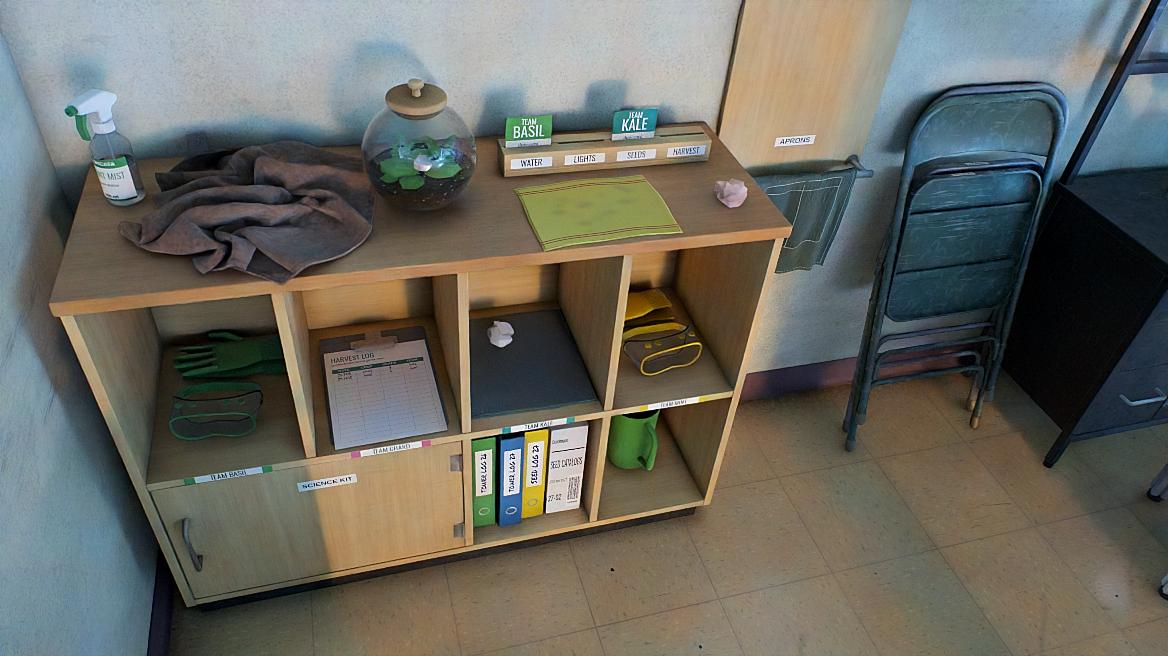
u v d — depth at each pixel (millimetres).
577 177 1580
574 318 1852
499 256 1367
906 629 1929
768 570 2023
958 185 2037
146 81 1433
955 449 2382
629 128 1601
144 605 1671
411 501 1727
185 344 1772
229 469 1528
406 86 1367
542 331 1888
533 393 1734
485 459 1779
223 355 1708
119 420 1385
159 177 1396
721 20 1664
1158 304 1964
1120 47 2007
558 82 1651
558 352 1837
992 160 2066
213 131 1521
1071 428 2251
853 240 2178
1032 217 2120
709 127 1784
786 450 2330
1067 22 1912
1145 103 2155
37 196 1382
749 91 1769
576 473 1900
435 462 1670
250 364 1704
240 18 1410
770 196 1874
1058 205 2204
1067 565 2102
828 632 1908
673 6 1616
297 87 1512
